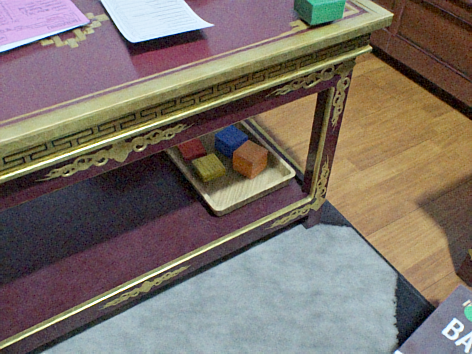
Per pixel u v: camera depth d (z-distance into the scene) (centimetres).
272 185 120.1
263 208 120.1
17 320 98.2
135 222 116.4
